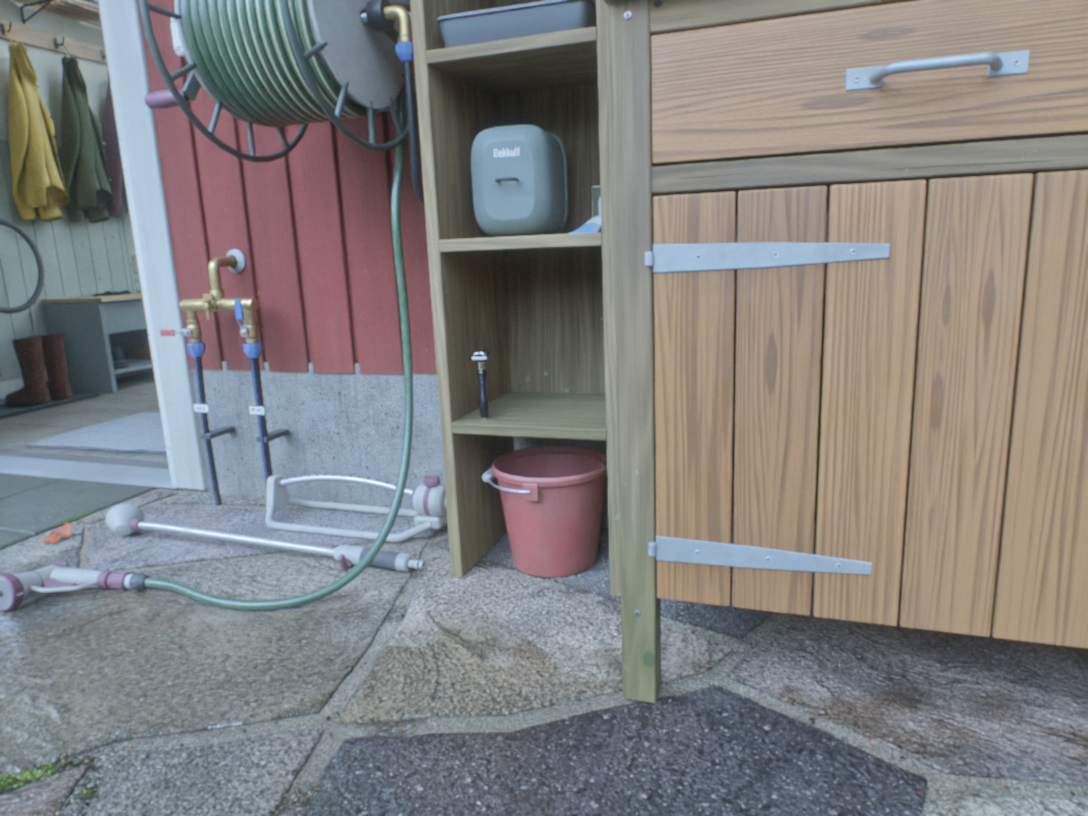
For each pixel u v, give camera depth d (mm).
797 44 744
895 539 815
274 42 1146
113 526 1598
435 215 1216
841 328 787
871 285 769
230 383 1839
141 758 895
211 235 1757
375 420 1718
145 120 1737
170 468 1970
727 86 774
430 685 1021
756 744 873
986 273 732
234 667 1088
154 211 1785
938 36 703
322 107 1142
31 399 3214
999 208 716
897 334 770
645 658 947
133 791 839
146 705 1002
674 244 825
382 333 1658
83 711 993
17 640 1190
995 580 800
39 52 3480
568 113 1392
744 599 888
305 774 861
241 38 1165
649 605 930
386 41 1301
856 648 1067
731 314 822
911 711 921
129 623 1234
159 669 1090
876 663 1028
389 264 1615
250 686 1038
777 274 797
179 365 1862
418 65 1171
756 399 833
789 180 775
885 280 763
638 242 838
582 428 1211
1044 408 740
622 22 793
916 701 940
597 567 1377
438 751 885
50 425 2817
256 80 1204
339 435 1761
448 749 888
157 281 1828
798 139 762
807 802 780
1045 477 752
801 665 1030
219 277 1682
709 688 987
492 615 1211
